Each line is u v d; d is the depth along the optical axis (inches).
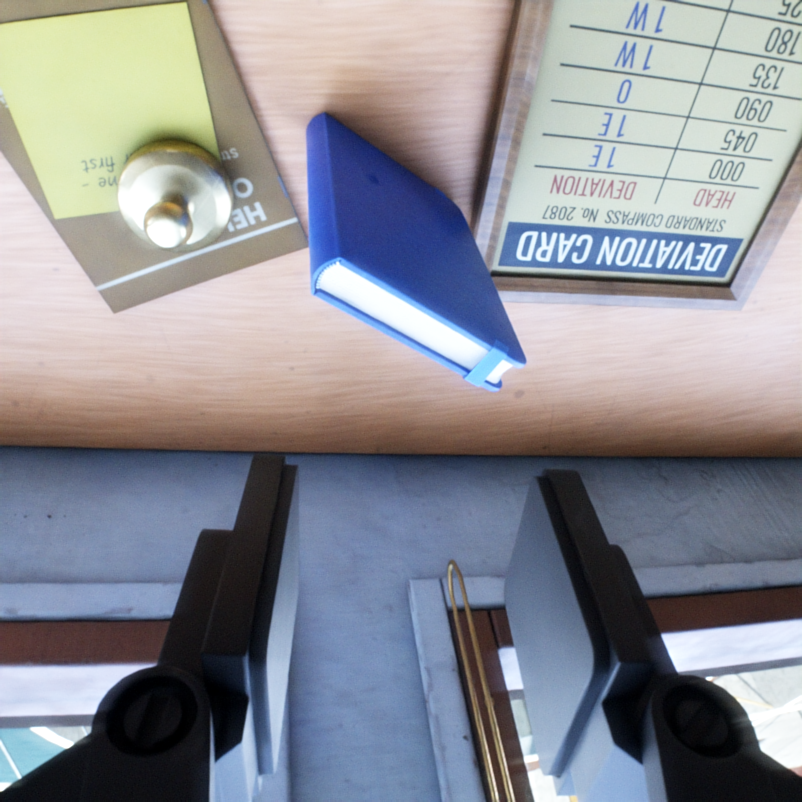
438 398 17.35
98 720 2.40
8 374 14.70
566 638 3.26
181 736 2.48
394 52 11.12
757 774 2.44
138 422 16.37
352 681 13.59
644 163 13.15
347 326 15.24
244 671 2.70
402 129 12.14
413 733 12.97
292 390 16.39
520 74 11.25
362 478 18.00
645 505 19.18
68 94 10.54
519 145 12.34
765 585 17.23
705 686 2.80
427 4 10.64
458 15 10.83
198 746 2.36
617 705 2.92
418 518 17.30
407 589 15.42
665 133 12.74
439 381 16.92
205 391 15.99
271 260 13.71
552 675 3.43
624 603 3.09
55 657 12.49
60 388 15.22
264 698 2.89
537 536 3.91
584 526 3.57
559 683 3.31
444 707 13.16
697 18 11.20
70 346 14.43
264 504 3.49
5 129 10.78
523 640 4.05
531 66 11.22
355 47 10.97
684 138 12.86
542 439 19.19
